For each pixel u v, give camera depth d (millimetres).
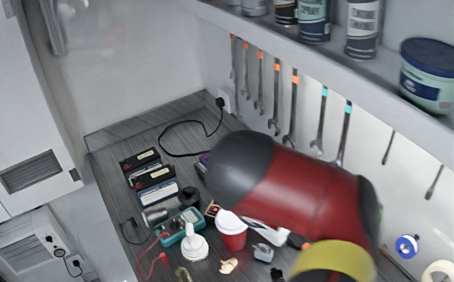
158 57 1411
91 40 1219
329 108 836
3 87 862
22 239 1340
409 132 410
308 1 583
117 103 1420
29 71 888
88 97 1334
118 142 1495
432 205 645
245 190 342
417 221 699
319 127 834
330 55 593
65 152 1089
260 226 401
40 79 972
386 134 712
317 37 622
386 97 427
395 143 672
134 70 1384
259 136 366
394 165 721
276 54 624
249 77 1180
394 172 703
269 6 842
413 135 405
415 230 692
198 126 1533
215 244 1040
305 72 569
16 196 1058
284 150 359
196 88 1593
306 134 975
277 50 616
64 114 1311
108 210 1182
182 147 1428
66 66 1216
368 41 539
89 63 1263
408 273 754
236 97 1292
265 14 784
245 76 1077
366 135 771
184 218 1089
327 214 311
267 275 936
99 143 1451
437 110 422
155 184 1154
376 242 281
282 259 974
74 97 1300
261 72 988
